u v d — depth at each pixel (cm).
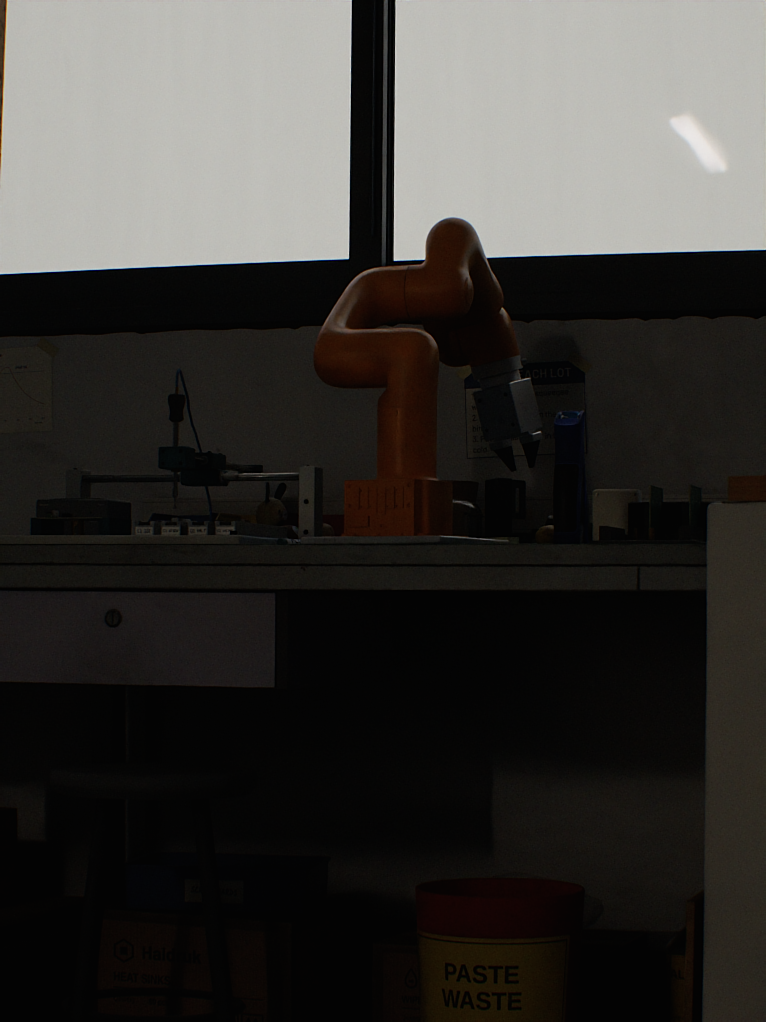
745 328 371.4
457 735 381.7
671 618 372.8
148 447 399.0
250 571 308.7
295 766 389.2
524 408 354.5
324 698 388.3
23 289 408.4
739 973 188.6
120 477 358.4
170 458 343.4
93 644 315.1
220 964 304.2
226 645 309.8
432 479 314.7
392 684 385.1
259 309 394.7
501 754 379.5
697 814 370.1
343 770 386.8
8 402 406.6
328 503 386.2
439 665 383.1
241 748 391.9
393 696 385.0
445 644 382.9
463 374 383.8
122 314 401.6
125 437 400.2
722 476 371.5
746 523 190.1
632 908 372.3
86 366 402.9
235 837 391.6
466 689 381.6
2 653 318.9
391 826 384.1
